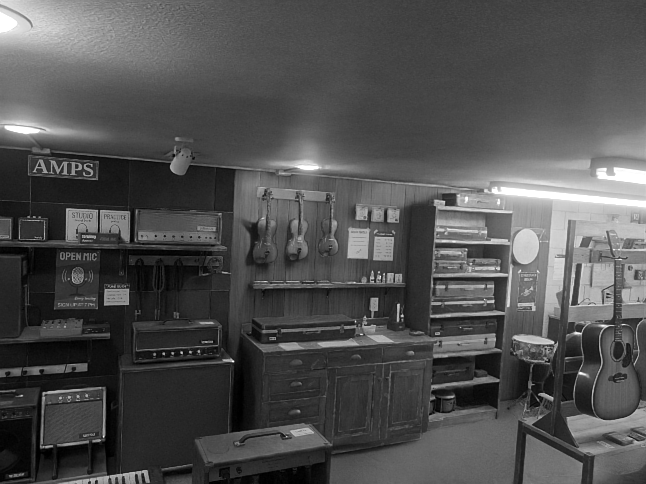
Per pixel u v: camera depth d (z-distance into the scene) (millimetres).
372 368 3910
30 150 3309
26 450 3053
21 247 3329
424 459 3901
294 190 4096
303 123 1844
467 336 4609
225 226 3898
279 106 1570
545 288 5424
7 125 2260
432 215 4330
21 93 1579
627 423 3119
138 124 2072
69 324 3270
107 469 3494
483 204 4580
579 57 966
